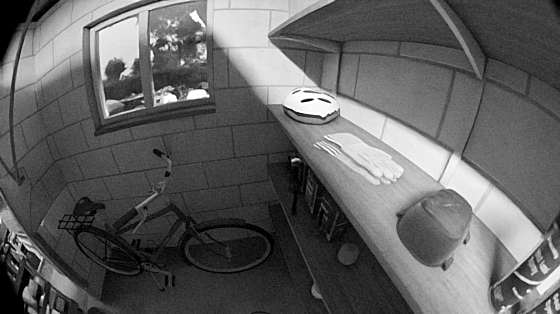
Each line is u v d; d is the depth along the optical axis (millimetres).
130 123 714
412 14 197
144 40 596
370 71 628
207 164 1068
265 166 1230
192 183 1095
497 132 219
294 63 923
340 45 750
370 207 320
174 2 550
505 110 185
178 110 859
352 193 356
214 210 1282
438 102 381
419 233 218
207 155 1037
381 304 432
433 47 338
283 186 983
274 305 1045
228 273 1214
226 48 760
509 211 185
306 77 991
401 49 453
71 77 373
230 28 706
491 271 141
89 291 476
